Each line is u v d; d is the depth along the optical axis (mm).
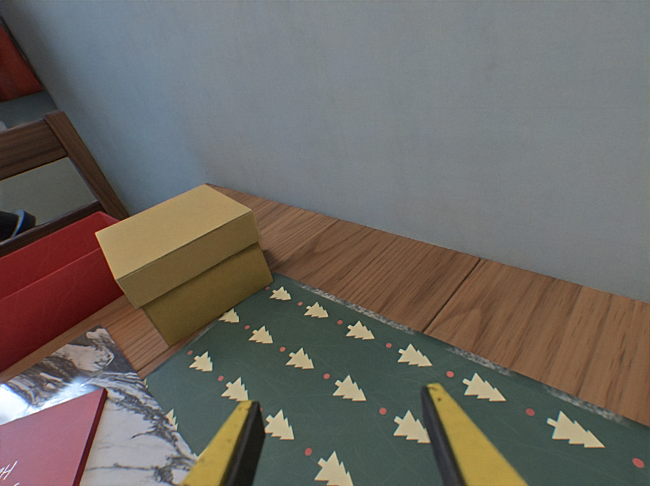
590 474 164
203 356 281
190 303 295
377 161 359
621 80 200
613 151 220
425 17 254
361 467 188
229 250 298
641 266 244
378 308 283
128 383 271
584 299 247
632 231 237
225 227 288
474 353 231
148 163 884
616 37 192
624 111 206
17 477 218
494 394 205
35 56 1085
